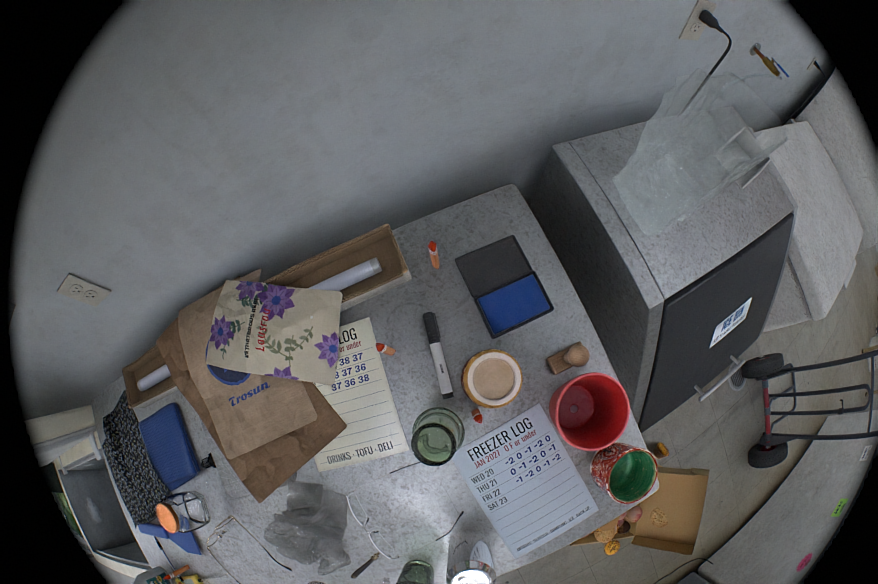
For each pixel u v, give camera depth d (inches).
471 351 20.31
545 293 20.48
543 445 18.78
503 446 18.83
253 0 6.93
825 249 21.88
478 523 17.78
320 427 19.11
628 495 15.55
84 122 5.57
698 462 49.25
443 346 20.41
